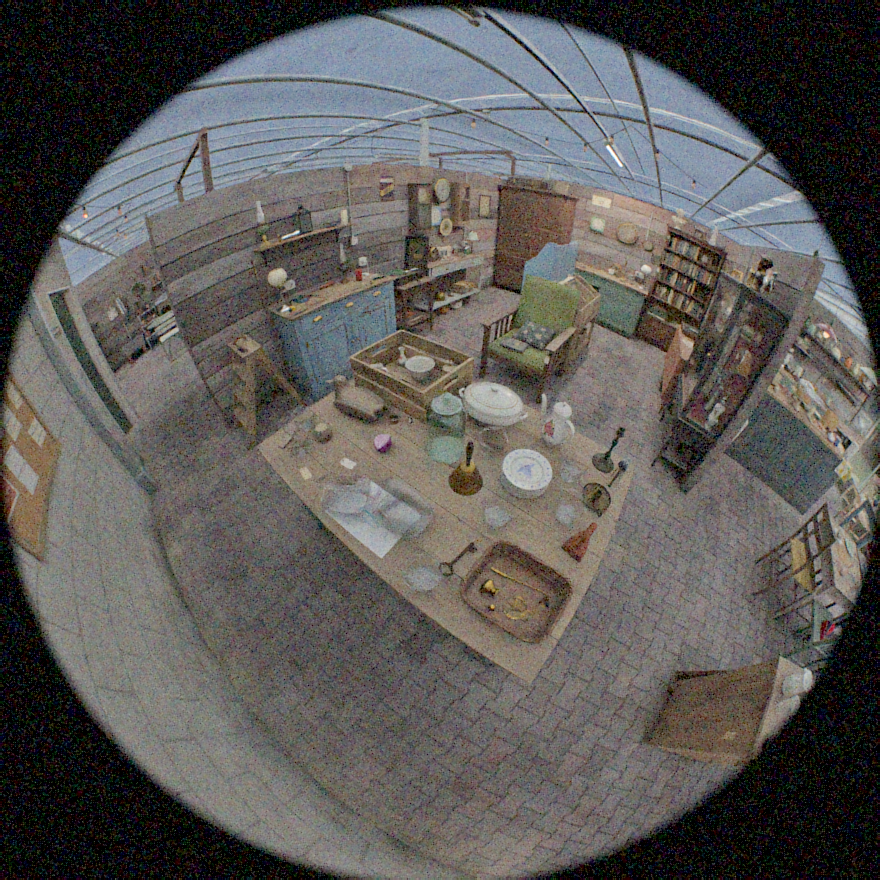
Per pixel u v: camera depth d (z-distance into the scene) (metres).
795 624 0.896
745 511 1.752
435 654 1.298
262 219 1.601
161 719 0.382
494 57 0.690
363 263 2.631
